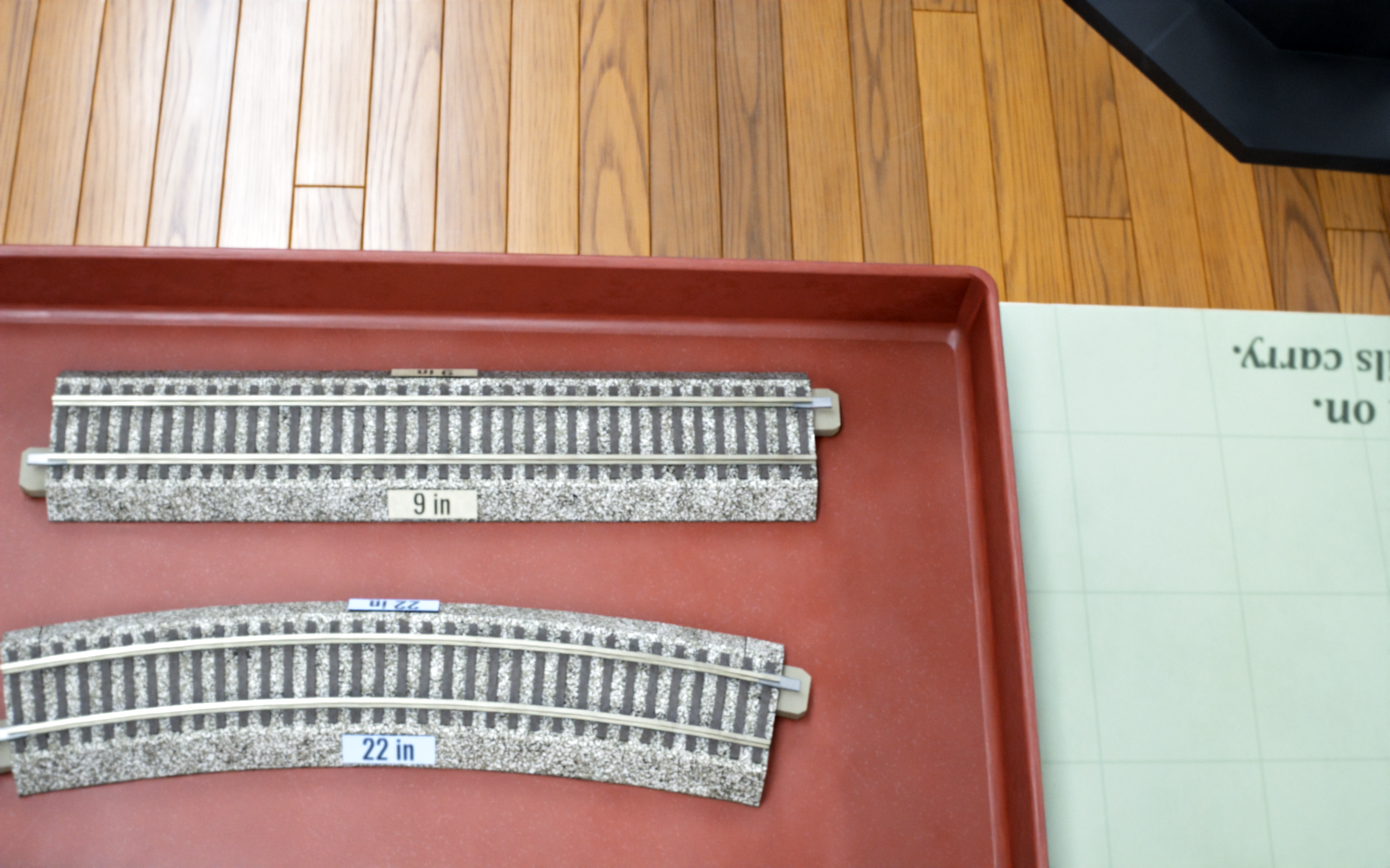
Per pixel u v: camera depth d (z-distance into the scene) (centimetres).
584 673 59.3
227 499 60.9
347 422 61.9
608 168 168.8
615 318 64.8
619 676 59.4
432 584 61.0
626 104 171.5
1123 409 65.9
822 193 169.6
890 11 177.8
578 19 174.6
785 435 62.9
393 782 58.5
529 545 61.8
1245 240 171.5
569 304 64.2
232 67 169.8
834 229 168.3
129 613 59.8
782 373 64.6
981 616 62.1
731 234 167.3
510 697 58.8
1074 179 172.4
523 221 166.1
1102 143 174.2
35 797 57.4
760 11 176.6
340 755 58.3
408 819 58.1
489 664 59.2
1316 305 169.5
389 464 61.5
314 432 61.6
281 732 57.9
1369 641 63.3
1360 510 65.2
